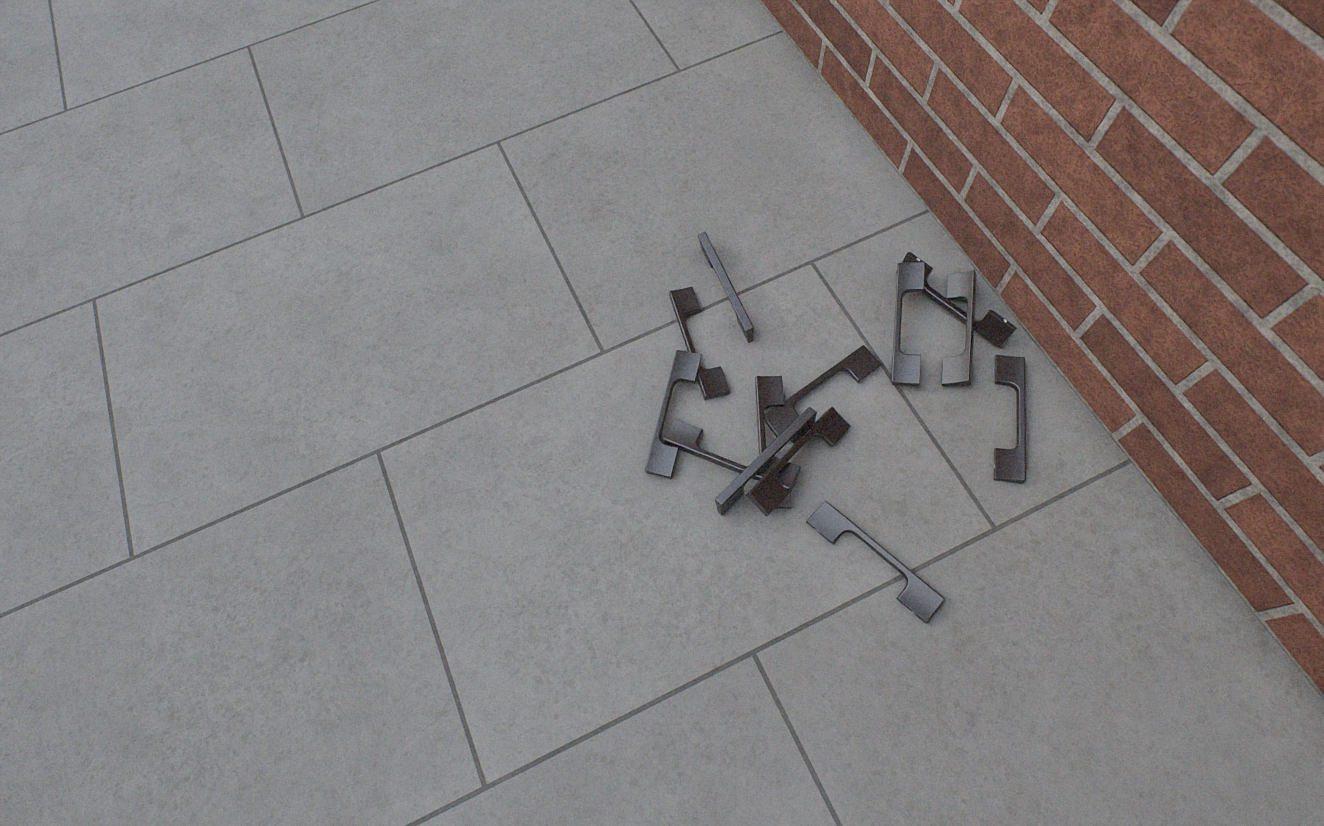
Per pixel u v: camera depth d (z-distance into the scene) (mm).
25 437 930
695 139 1069
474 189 1055
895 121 974
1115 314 758
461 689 771
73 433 928
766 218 1001
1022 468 821
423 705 766
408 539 843
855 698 743
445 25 1206
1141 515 802
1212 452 716
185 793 745
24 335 997
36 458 917
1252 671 731
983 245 911
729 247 985
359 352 952
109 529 871
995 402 868
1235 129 566
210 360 961
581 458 871
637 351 927
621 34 1171
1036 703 731
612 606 797
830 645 766
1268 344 615
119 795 748
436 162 1081
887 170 1023
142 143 1135
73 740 773
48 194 1103
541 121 1103
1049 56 699
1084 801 694
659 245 994
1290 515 664
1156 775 699
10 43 1255
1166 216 654
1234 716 716
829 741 728
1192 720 716
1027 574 784
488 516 848
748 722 740
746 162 1045
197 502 878
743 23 1164
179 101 1169
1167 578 773
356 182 1075
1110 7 620
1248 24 526
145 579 842
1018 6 708
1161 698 726
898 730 729
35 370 972
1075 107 696
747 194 1021
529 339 944
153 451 910
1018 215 830
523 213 1031
